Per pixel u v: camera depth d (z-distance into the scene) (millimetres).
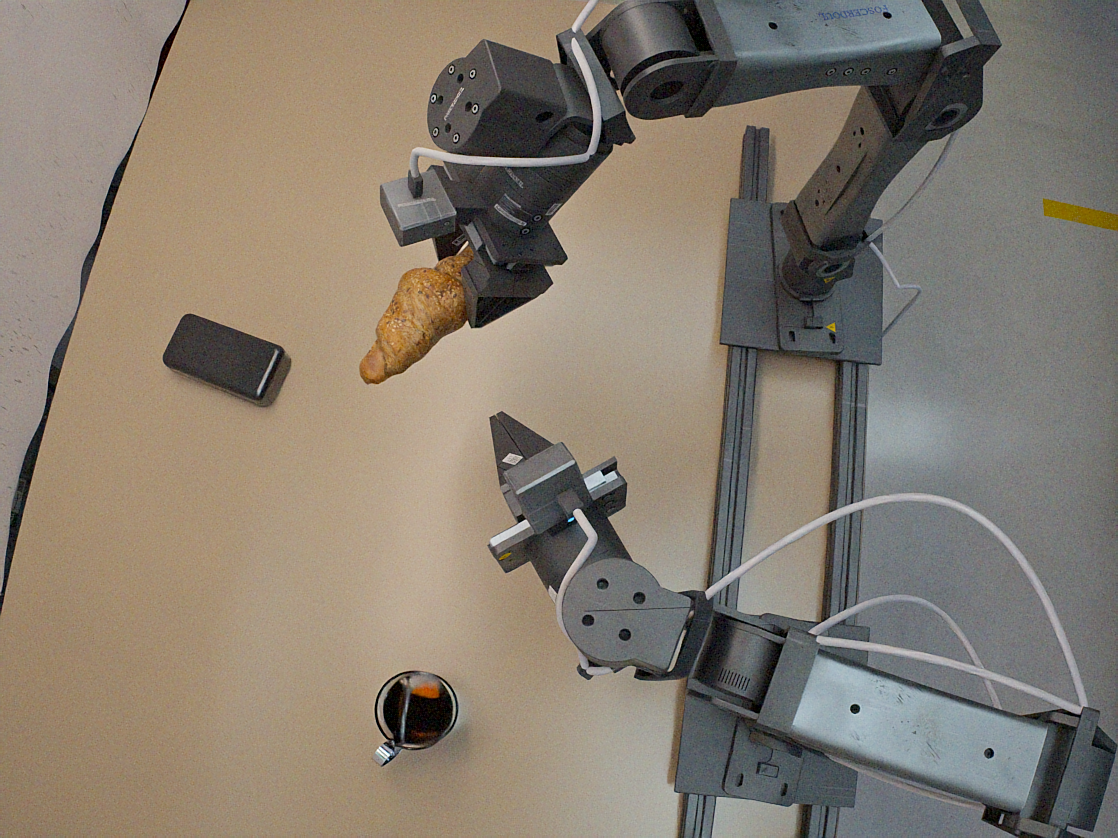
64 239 1014
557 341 1034
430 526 973
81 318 1045
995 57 2150
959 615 1746
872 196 780
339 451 997
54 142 958
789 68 551
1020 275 1966
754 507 979
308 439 1001
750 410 979
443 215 598
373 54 1153
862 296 1012
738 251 1028
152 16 1117
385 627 942
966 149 2064
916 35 561
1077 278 1966
